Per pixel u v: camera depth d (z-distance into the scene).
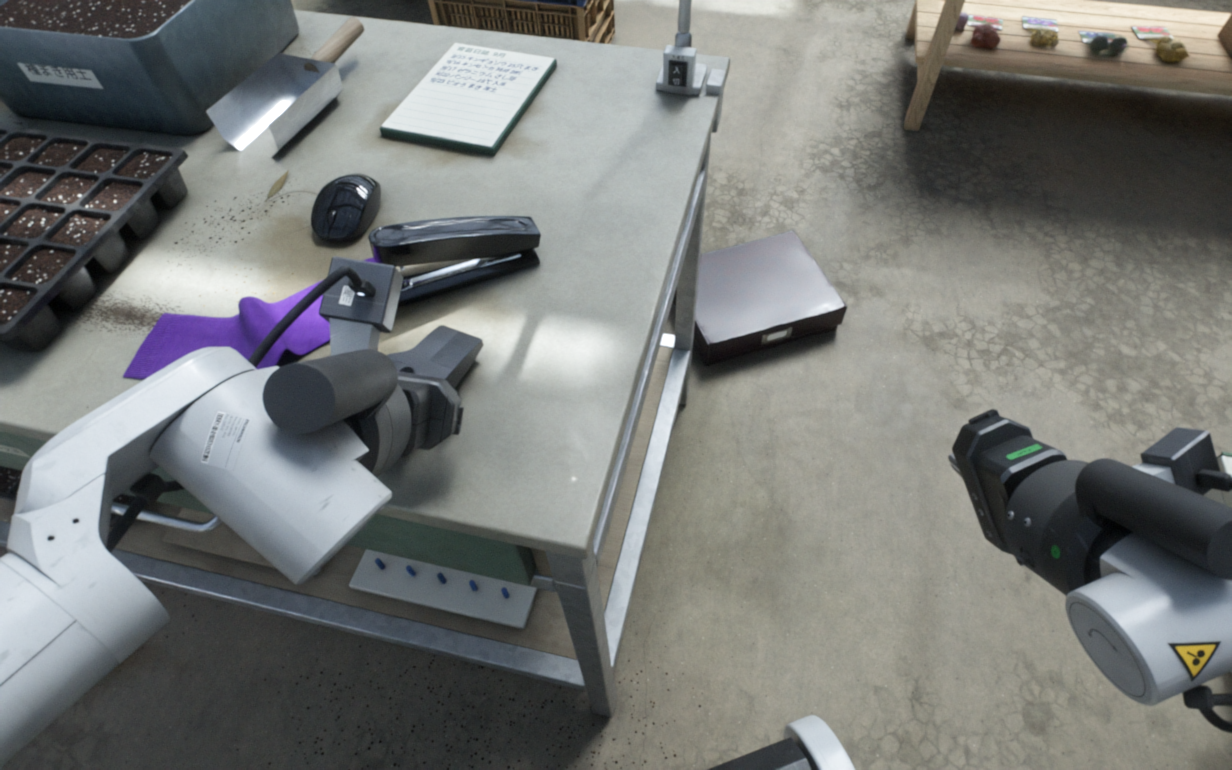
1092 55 2.087
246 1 0.912
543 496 0.580
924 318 1.746
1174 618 0.359
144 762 1.182
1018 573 1.357
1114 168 2.086
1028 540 0.473
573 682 1.060
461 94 0.911
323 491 0.345
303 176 0.834
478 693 1.240
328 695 1.241
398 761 1.178
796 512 1.438
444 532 0.618
